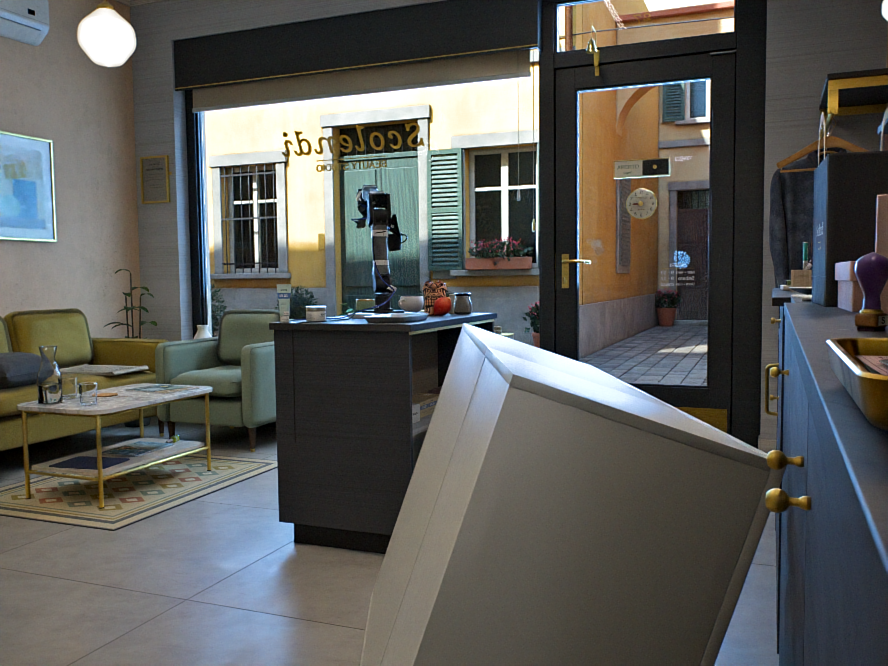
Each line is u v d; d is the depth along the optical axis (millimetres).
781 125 4161
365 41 5021
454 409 1554
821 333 668
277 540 2961
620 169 4619
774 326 4239
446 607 969
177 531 3081
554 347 4815
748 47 4304
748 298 4390
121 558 2787
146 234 5739
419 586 1176
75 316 4929
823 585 317
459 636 971
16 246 4840
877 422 234
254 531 3071
